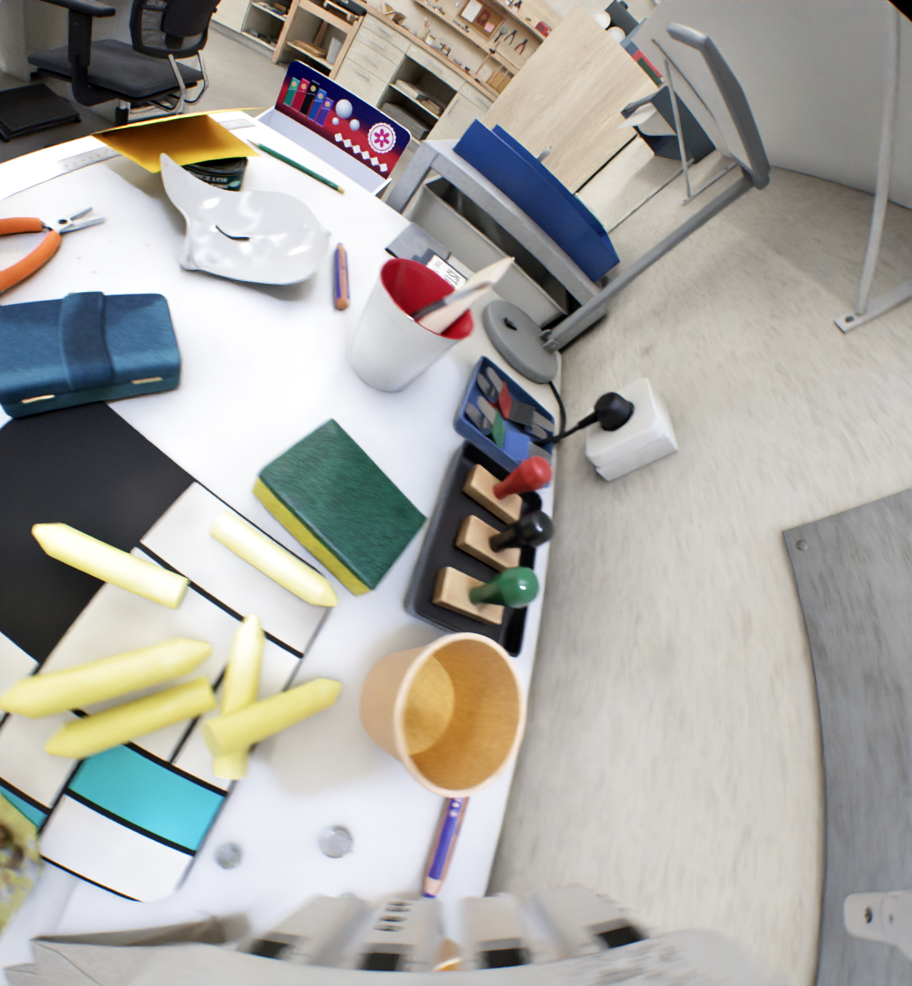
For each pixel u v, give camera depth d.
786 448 0.205
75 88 0.455
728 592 0.202
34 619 0.119
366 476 0.232
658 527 0.280
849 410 0.169
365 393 0.297
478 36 1.995
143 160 0.194
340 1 1.619
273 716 0.150
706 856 0.126
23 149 0.643
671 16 0.210
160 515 0.173
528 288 0.571
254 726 0.139
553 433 0.423
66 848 0.089
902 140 0.100
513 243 0.730
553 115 1.162
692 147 0.502
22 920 0.062
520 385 0.457
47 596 0.126
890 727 0.089
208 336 0.226
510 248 0.741
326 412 0.267
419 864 0.185
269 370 0.249
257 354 0.247
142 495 0.170
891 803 0.073
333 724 0.194
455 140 0.473
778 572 0.178
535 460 0.276
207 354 0.222
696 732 0.173
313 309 0.294
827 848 0.084
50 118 0.675
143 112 0.966
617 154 1.238
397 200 0.455
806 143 0.210
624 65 0.889
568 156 1.303
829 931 0.061
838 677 0.120
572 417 0.483
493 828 0.223
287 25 1.712
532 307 0.601
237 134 0.319
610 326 0.518
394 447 0.295
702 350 0.323
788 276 0.250
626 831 0.168
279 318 0.269
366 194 0.428
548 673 0.297
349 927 0.053
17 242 0.145
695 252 0.406
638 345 0.429
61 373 0.134
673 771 0.170
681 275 0.413
